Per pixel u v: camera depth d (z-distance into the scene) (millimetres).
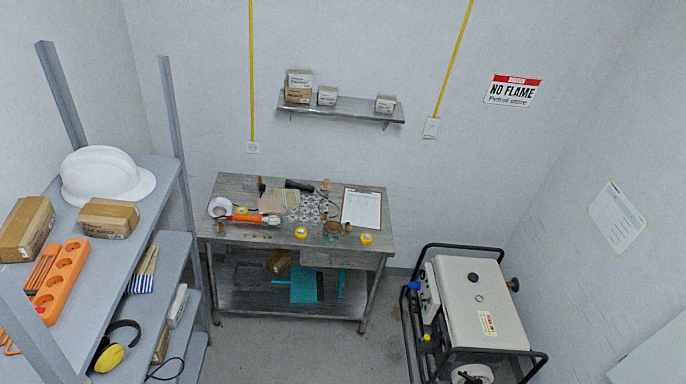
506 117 2148
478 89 2040
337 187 2396
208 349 2435
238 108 2102
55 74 1333
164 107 2096
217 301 2398
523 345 2076
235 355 2428
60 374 847
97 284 1102
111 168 1283
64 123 1415
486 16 1809
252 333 2546
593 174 2027
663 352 1370
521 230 2625
